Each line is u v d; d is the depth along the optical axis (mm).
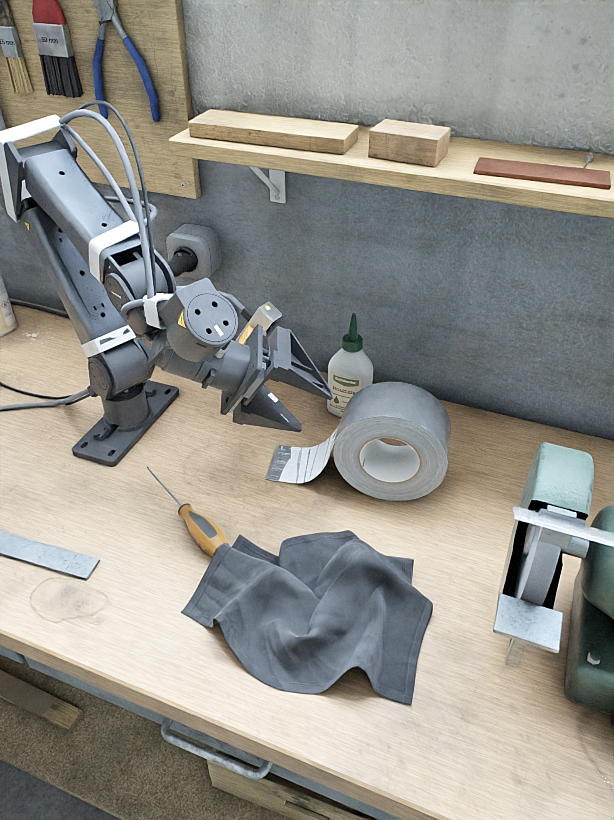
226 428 977
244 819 1226
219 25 827
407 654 688
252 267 1037
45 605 735
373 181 719
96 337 856
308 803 1148
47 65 918
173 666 679
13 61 936
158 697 654
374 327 1017
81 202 755
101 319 863
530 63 727
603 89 716
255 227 990
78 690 1420
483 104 770
